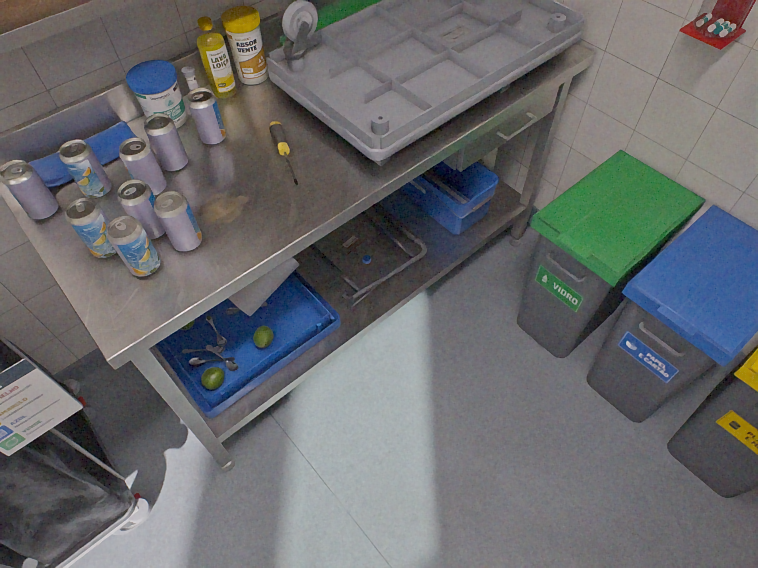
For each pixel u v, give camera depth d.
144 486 1.723
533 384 1.905
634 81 1.600
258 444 1.795
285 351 1.682
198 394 1.632
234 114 1.428
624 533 1.625
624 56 1.581
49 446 1.195
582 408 1.852
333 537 1.630
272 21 1.514
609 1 1.525
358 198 1.248
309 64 1.444
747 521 1.639
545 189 2.136
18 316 1.591
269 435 1.812
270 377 1.671
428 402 1.872
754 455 1.454
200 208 1.235
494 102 1.442
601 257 1.469
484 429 1.814
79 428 1.593
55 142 1.324
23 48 1.176
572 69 1.536
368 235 1.993
